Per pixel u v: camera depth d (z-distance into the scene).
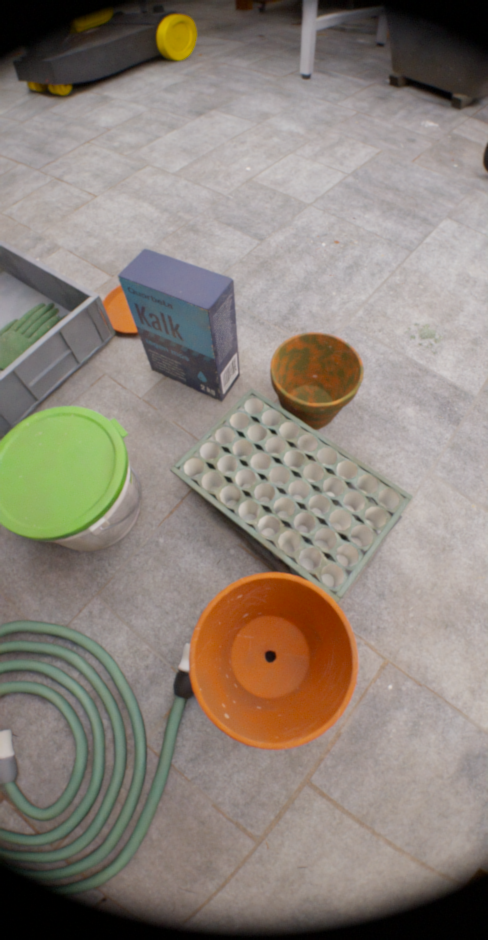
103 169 1.138
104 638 0.597
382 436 0.736
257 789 0.511
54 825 0.486
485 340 0.832
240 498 0.587
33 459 0.554
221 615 0.457
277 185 1.075
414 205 1.035
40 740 0.535
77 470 0.546
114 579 0.635
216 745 0.535
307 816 0.495
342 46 1.626
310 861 0.469
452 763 0.516
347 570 0.588
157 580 0.633
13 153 1.221
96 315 0.767
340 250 0.953
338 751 0.529
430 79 1.301
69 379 0.802
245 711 0.438
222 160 1.139
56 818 0.490
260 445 0.642
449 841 0.470
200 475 0.603
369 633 0.596
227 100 1.331
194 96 1.355
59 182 1.117
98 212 1.040
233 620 0.496
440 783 0.506
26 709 0.553
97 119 1.297
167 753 0.511
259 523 0.576
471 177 1.106
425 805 0.494
